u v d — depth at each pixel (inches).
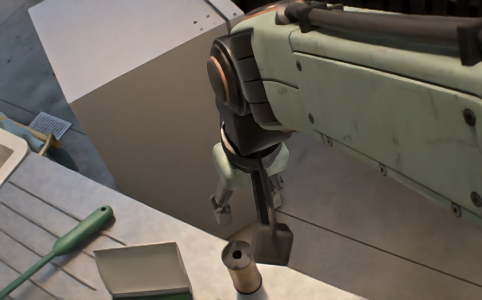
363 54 5.76
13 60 105.07
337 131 7.10
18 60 104.68
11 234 31.76
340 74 6.38
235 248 25.20
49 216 32.44
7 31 113.20
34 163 35.67
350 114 6.54
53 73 99.34
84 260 29.94
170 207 58.29
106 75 43.16
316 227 68.61
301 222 69.48
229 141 14.45
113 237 30.41
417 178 5.53
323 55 6.71
